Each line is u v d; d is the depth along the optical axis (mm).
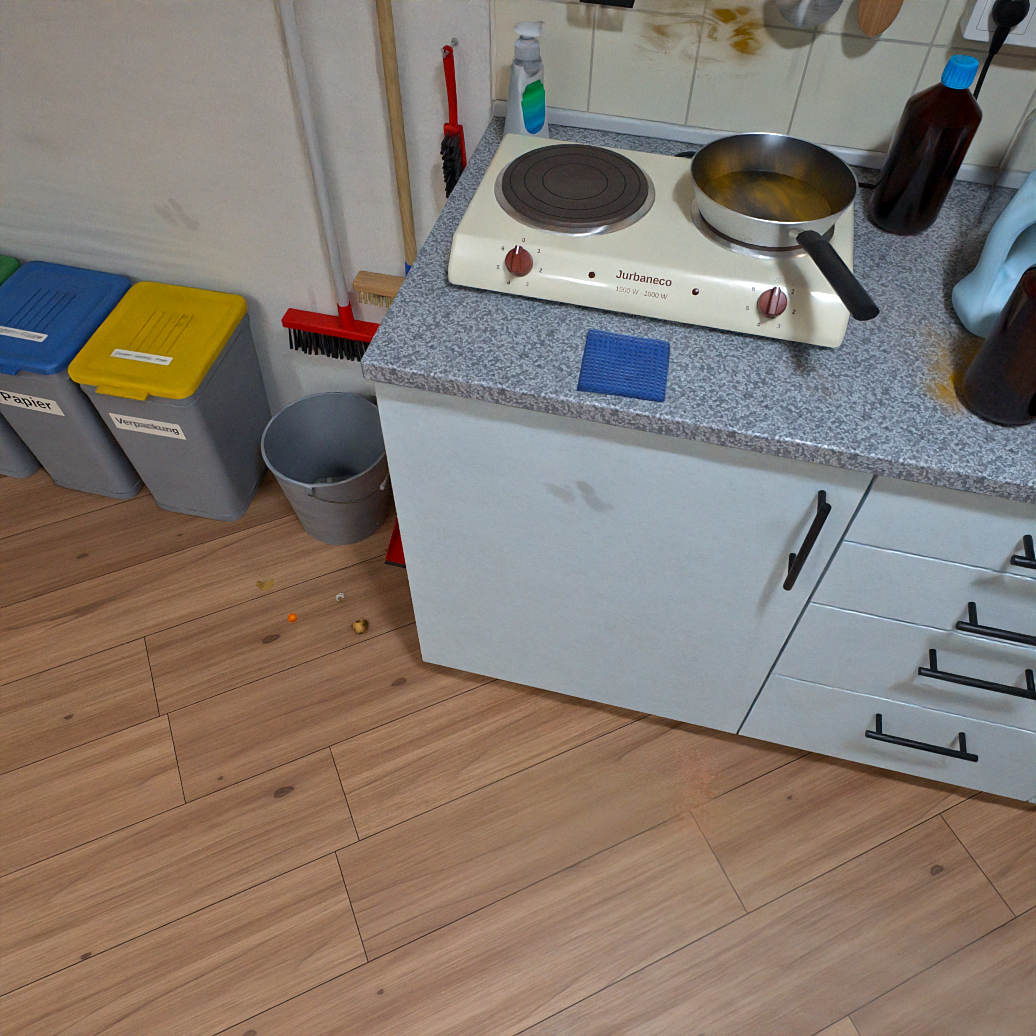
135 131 1512
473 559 1273
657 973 1367
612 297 993
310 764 1572
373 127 1392
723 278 971
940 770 1433
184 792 1536
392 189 1476
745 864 1473
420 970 1365
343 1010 1329
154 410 1618
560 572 1243
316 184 1455
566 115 1280
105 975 1354
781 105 1202
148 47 1378
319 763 1573
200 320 1674
